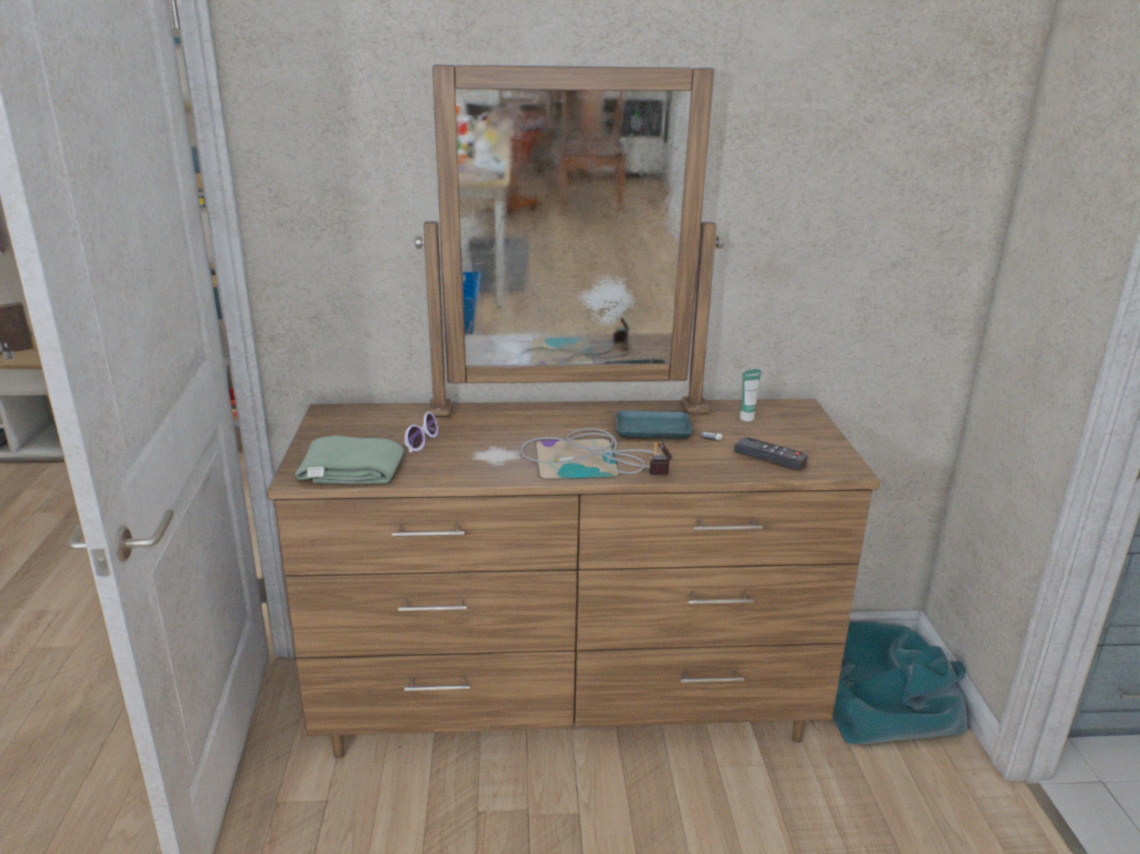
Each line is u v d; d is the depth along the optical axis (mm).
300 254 2283
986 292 2436
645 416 2364
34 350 3880
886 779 2381
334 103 2137
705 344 2363
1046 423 2196
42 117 1408
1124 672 2336
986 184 2312
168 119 2007
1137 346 1873
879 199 2312
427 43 2095
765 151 2244
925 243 2368
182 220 2097
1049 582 2175
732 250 2345
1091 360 2023
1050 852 2180
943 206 2330
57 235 1422
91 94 1580
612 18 2096
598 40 2114
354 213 2248
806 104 2203
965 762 2439
